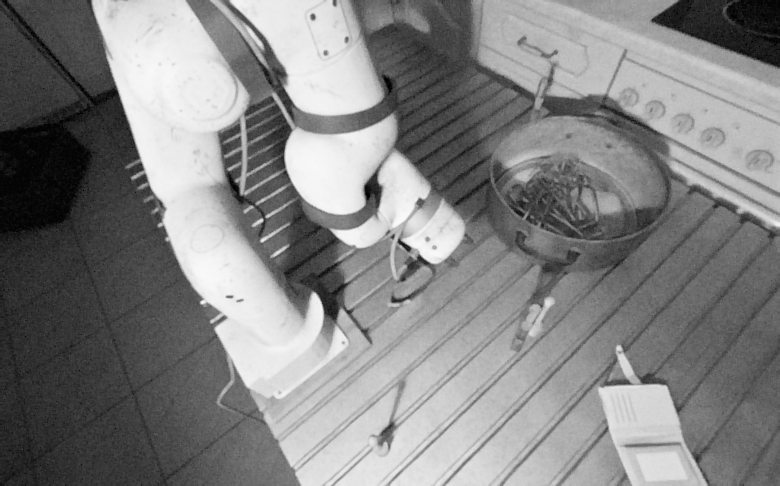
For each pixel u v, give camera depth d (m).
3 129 2.088
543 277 0.632
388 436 0.521
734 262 0.618
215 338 1.427
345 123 0.312
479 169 0.778
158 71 0.217
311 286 0.648
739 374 0.526
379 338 0.599
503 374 0.564
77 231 1.786
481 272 0.661
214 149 0.411
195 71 0.223
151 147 0.374
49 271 1.670
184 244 0.368
